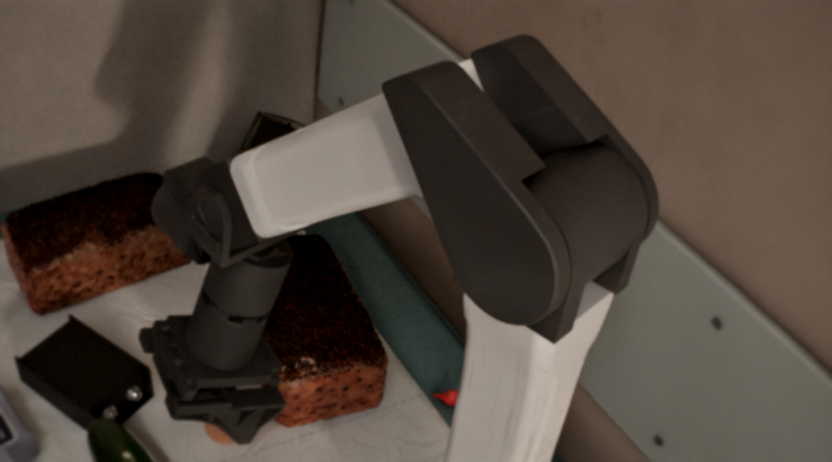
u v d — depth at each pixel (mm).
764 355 559
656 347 659
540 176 369
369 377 746
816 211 511
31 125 961
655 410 674
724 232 588
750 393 577
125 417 726
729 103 559
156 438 718
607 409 730
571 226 353
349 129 439
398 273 954
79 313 828
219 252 557
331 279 815
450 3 832
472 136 355
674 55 594
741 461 594
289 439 742
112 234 829
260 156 504
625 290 680
